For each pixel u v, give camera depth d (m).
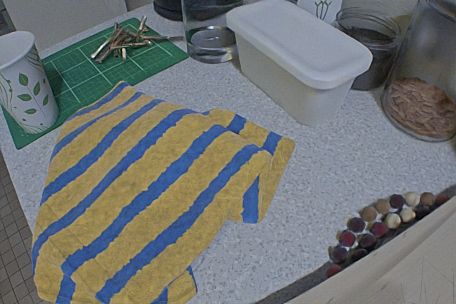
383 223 0.264
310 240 0.273
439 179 0.308
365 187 0.306
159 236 0.256
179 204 0.277
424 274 0.218
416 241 0.236
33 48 0.302
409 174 0.314
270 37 0.334
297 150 0.339
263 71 0.368
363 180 0.312
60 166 0.305
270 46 0.317
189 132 0.306
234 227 0.283
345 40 0.325
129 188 0.283
